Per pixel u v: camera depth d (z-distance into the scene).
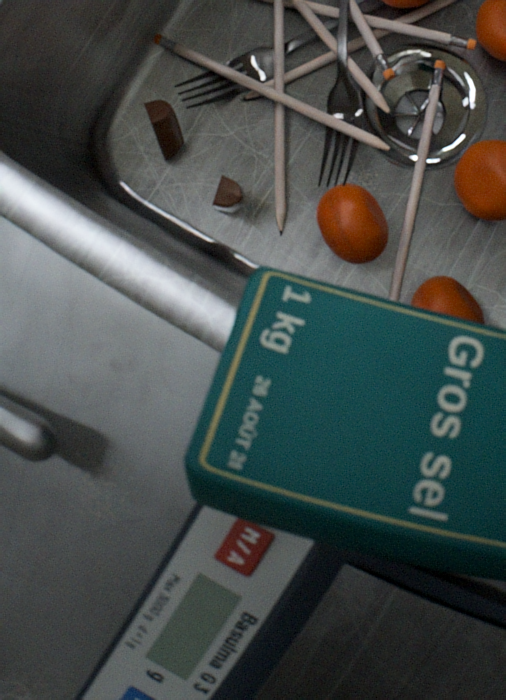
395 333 0.351
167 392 0.400
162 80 0.651
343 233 0.572
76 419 0.394
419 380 0.338
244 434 0.318
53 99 0.554
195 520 0.357
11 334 0.406
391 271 0.614
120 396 0.399
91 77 0.595
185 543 0.353
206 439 0.313
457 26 0.669
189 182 0.629
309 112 0.620
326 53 0.655
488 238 0.622
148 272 0.416
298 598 0.339
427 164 0.636
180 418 0.397
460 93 0.673
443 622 0.325
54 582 0.366
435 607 0.327
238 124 0.643
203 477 0.307
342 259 0.589
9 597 0.361
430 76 0.681
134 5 0.608
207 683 0.323
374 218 0.582
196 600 0.341
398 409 0.330
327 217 0.580
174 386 0.401
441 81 0.651
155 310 0.410
